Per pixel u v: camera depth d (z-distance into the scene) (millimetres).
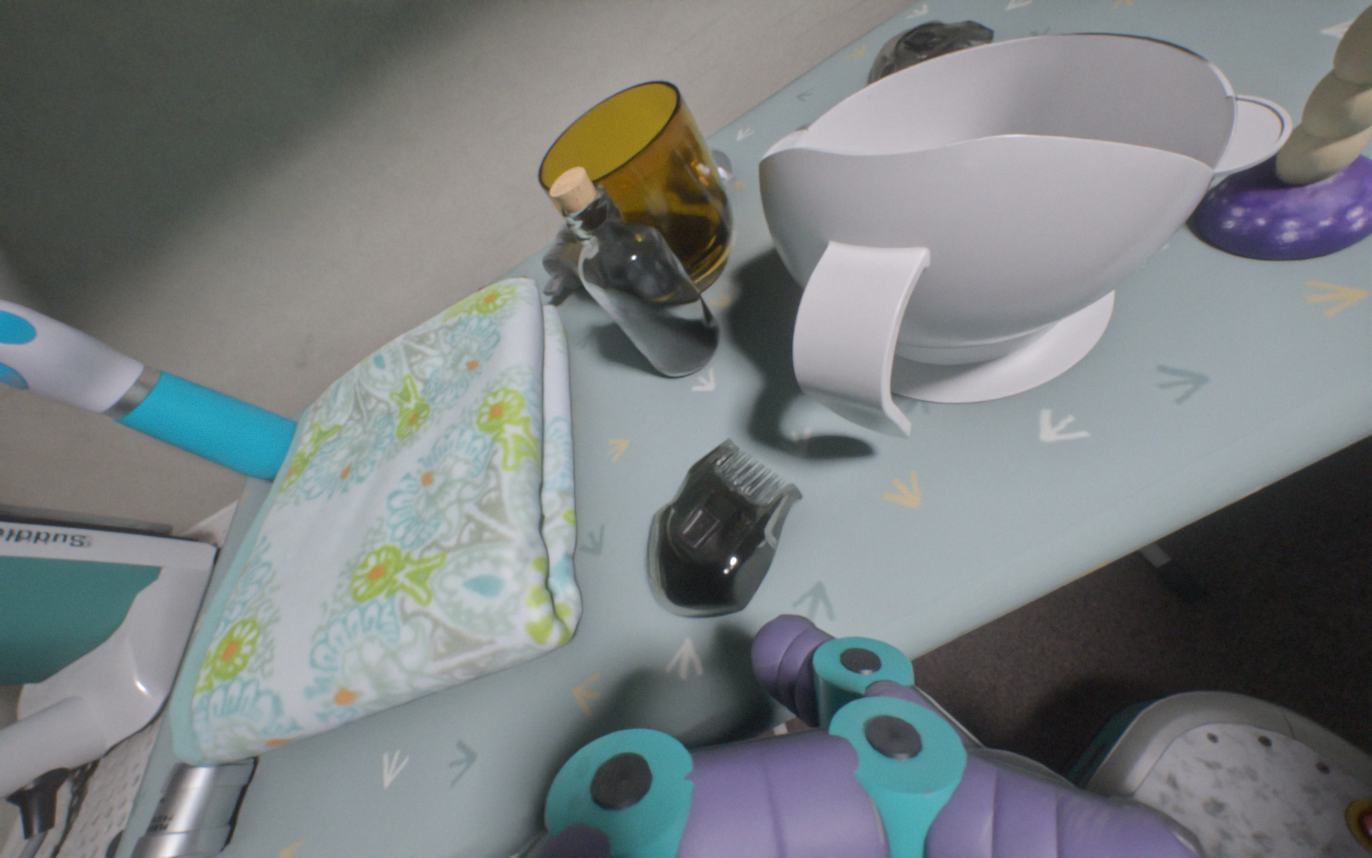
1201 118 129
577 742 172
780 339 229
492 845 168
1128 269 118
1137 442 148
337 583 201
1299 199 149
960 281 116
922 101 190
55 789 284
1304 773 477
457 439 221
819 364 125
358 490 239
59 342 246
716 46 347
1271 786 482
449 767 187
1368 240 150
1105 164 97
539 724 181
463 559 182
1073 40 156
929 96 188
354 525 223
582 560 211
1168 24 229
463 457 214
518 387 226
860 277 117
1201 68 128
